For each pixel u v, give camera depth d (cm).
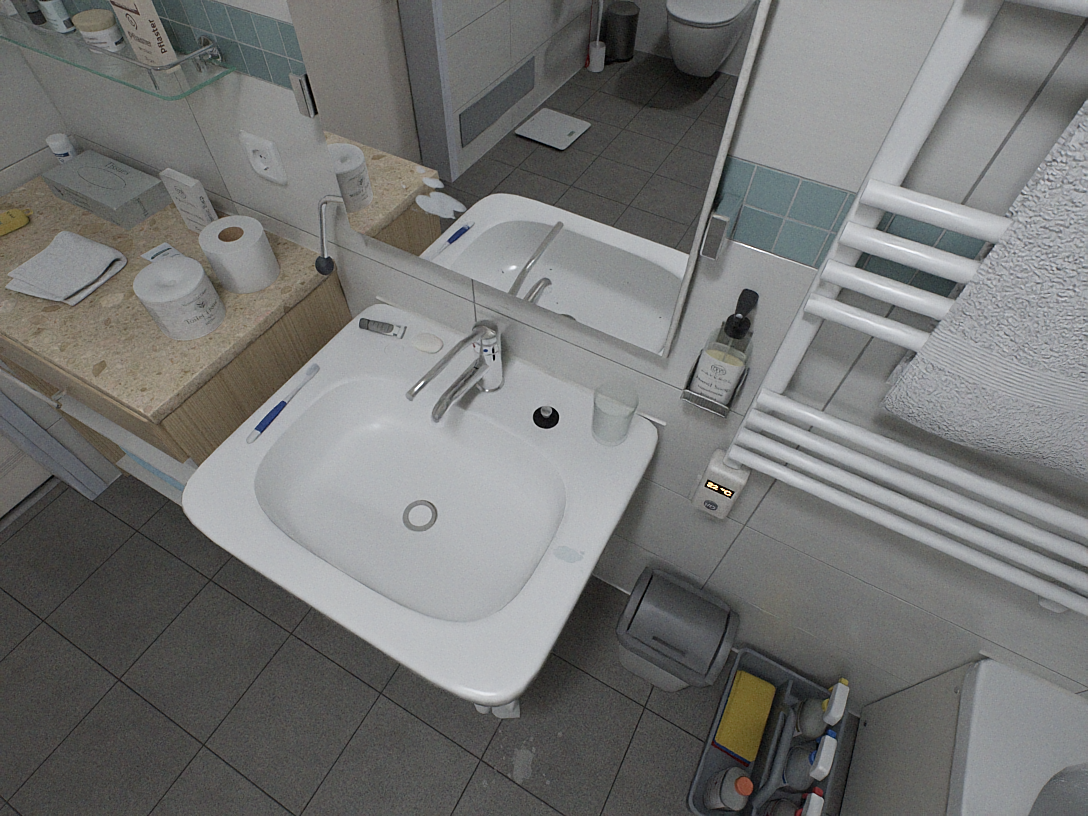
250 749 144.3
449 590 99.1
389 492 110.0
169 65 85.9
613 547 152.9
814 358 80.1
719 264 77.0
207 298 104.9
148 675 153.5
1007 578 77.6
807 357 80.6
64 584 166.9
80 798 137.7
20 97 127.5
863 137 58.5
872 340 73.9
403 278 114.3
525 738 146.9
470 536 105.1
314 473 110.3
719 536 123.9
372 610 85.5
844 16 52.6
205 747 144.4
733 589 137.1
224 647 158.0
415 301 117.8
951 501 73.4
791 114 60.3
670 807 139.2
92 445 173.6
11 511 179.6
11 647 156.8
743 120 63.0
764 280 75.4
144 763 142.1
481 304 108.0
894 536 97.3
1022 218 47.3
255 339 111.3
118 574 168.9
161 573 169.4
